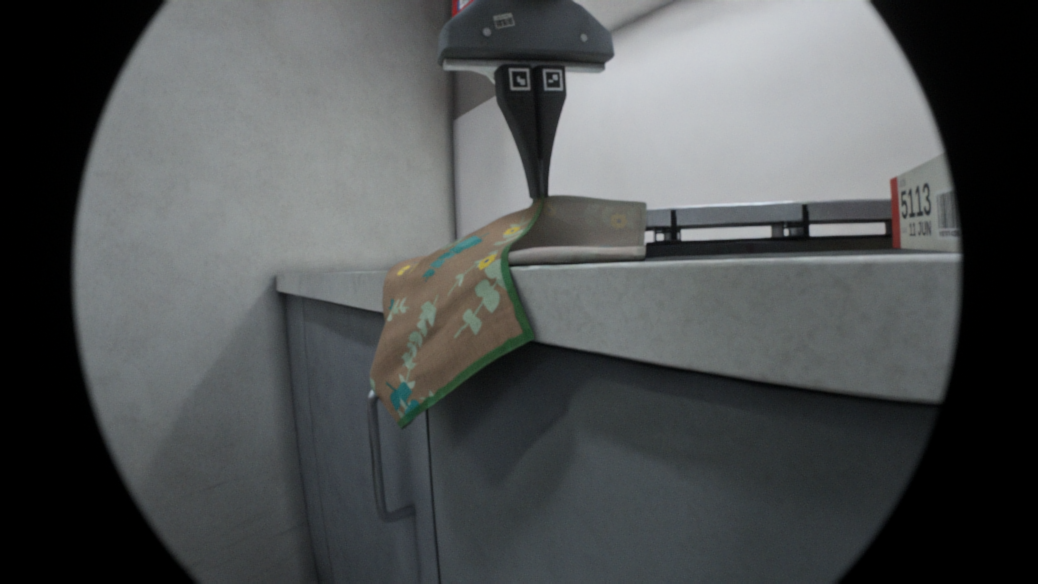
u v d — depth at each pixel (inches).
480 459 10.54
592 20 10.88
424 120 51.58
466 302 8.39
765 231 26.05
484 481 10.44
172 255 26.19
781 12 23.83
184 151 26.77
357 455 19.41
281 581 31.60
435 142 53.55
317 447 27.18
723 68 27.46
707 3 27.83
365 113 42.79
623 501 6.94
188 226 27.22
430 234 52.33
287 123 34.54
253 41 31.10
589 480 7.56
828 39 21.80
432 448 12.73
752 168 26.48
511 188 47.01
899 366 3.33
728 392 5.47
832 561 4.22
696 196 29.82
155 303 25.06
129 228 23.48
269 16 32.20
